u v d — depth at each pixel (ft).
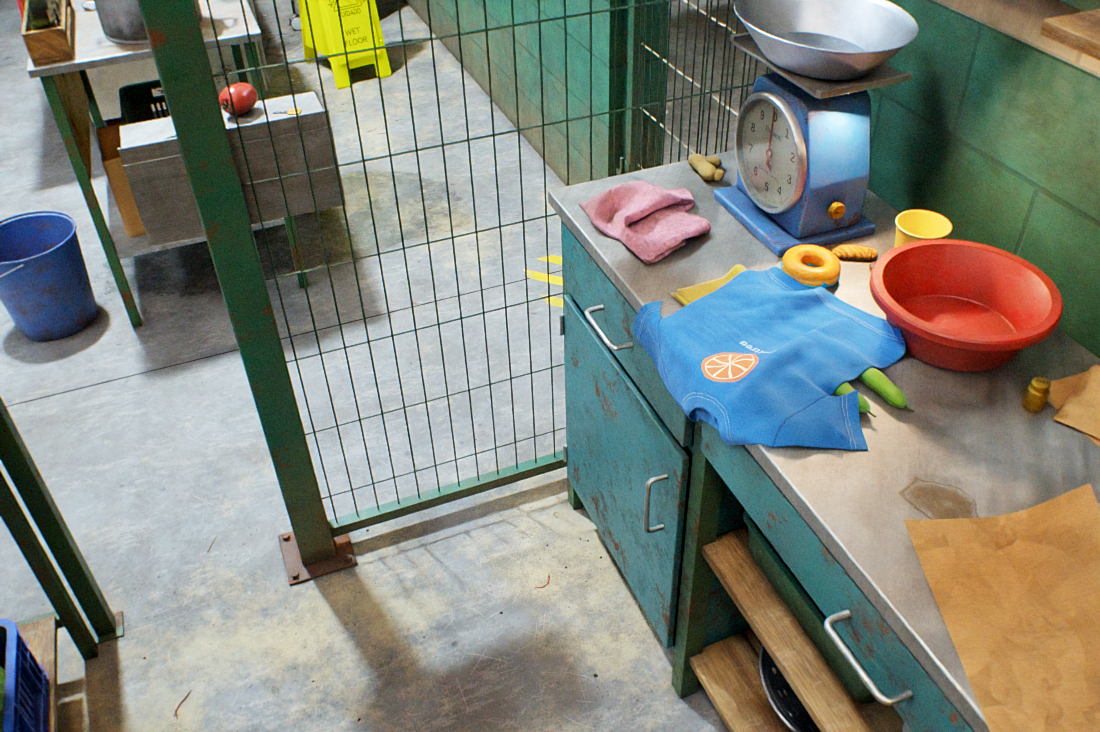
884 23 5.051
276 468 6.628
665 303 5.036
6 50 16.219
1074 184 4.751
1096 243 4.717
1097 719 3.123
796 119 5.046
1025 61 4.839
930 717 3.467
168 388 9.023
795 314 4.891
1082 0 4.226
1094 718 3.126
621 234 5.380
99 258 10.870
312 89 14.477
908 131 5.799
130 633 6.870
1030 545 3.680
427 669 6.582
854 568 3.684
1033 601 3.498
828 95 4.716
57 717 6.355
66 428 8.618
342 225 11.290
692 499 5.245
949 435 4.202
